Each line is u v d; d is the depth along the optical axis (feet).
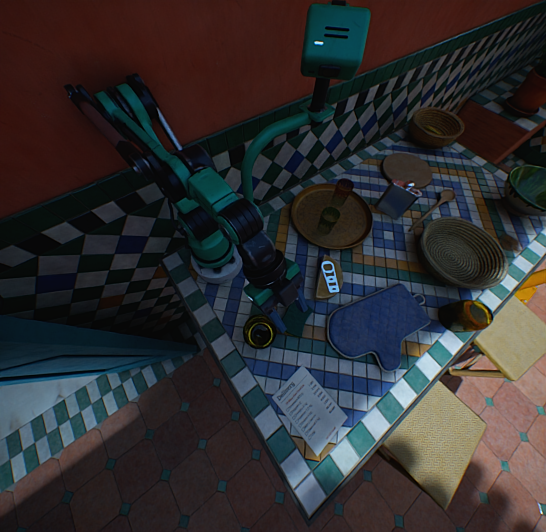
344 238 2.158
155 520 2.981
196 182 0.725
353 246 2.059
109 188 1.398
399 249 2.131
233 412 3.543
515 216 2.352
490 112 4.022
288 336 1.745
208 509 3.043
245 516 3.023
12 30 0.785
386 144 2.822
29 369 1.778
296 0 1.244
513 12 2.764
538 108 3.900
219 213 0.689
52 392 3.596
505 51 3.512
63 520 2.958
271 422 1.494
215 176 0.740
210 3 1.041
